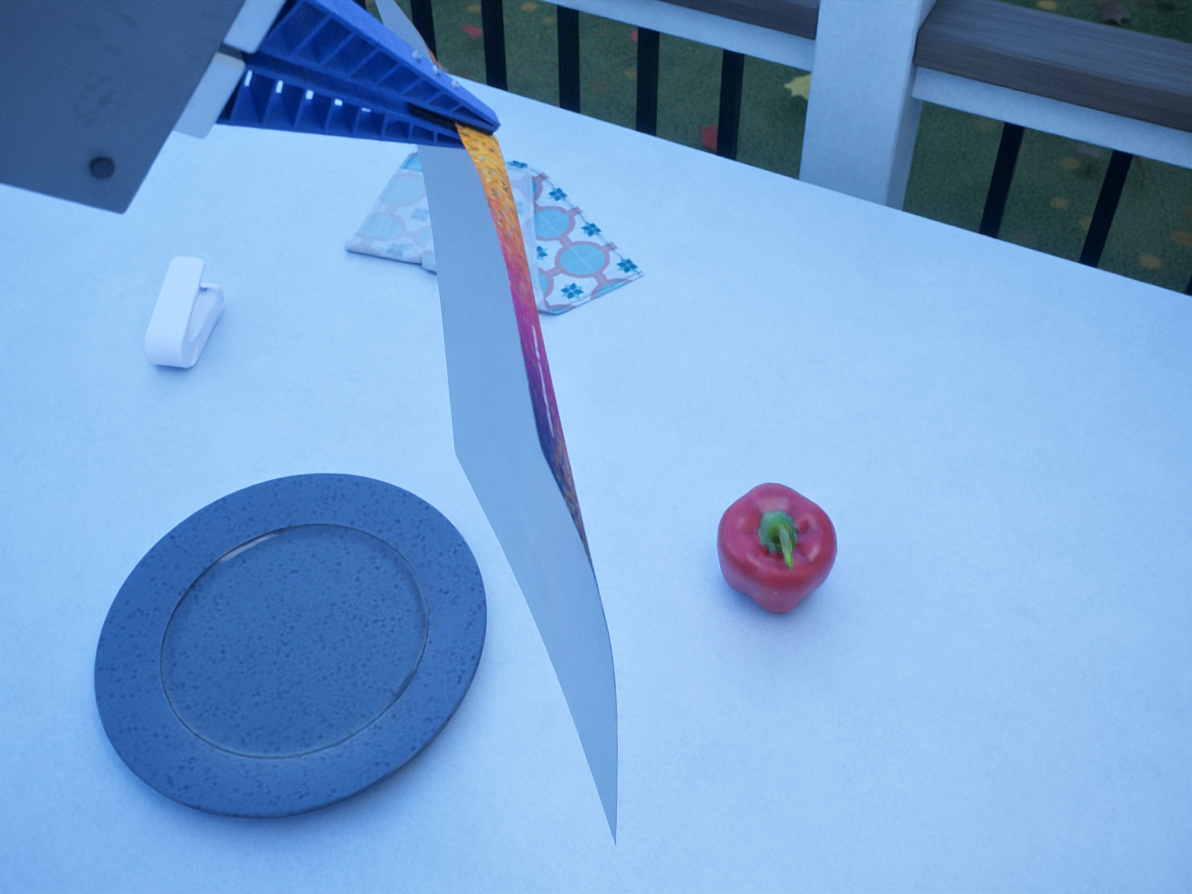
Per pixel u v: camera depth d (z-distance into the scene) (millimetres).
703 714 831
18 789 804
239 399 1045
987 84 1233
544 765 808
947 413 1019
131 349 1090
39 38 290
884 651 863
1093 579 902
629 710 834
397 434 1014
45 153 315
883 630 875
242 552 920
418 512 928
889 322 1097
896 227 1190
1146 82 1138
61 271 1165
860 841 769
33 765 815
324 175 1265
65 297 1139
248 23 324
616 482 974
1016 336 1081
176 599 886
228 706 833
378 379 1059
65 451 1007
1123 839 768
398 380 1057
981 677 848
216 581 905
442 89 377
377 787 799
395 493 941
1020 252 1160
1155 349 1067
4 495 976
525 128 1318
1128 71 1151
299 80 350
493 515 629
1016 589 897
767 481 972
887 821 778
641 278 1145
